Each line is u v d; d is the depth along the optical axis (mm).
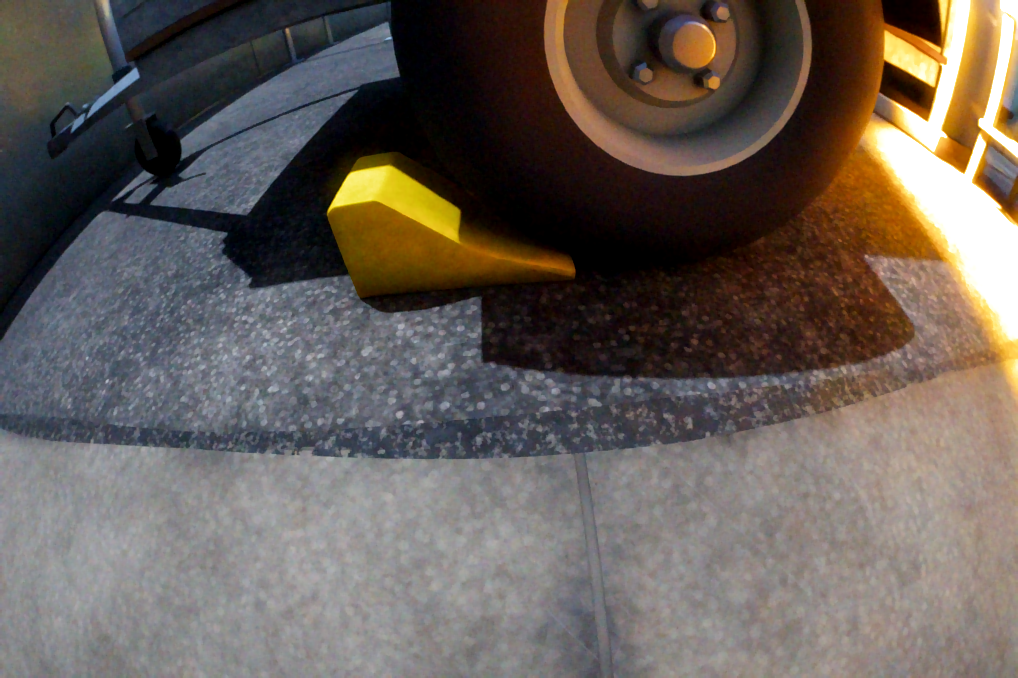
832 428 236
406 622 187
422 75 221
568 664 168
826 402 250
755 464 230
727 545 199
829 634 147
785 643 152
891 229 415
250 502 235
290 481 246
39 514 205
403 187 317
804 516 200
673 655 163
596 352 303
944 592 129
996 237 437
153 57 291
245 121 984
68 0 419
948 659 93
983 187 675
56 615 145
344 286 377
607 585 195
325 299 367
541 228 320
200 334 352
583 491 234
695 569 193
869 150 650
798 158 255
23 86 414
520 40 205
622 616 182
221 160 742
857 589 159
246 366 319
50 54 470
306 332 340
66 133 574
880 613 143
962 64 470
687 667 157
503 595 196
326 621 186
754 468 228
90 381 322
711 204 297
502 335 321
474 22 192
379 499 237
